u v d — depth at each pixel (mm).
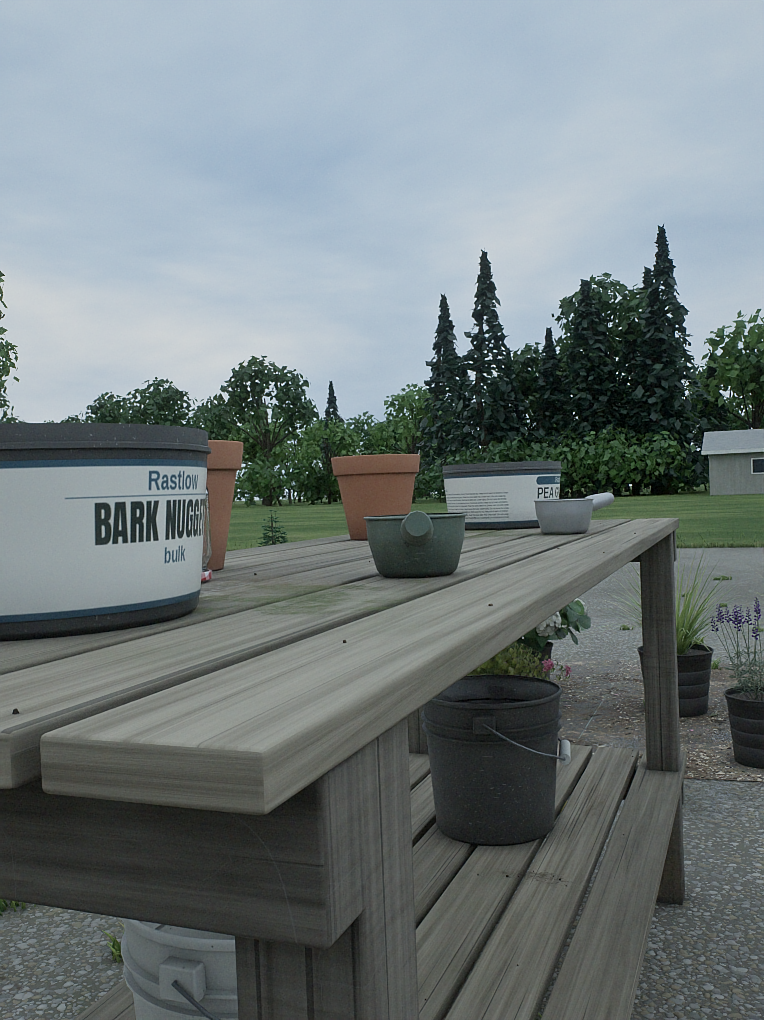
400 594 737
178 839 371
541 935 1252
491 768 1556
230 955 756
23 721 352
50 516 560
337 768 360
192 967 751
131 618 597
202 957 759
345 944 391
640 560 1947
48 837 395
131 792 317
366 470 1574
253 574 986
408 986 433
